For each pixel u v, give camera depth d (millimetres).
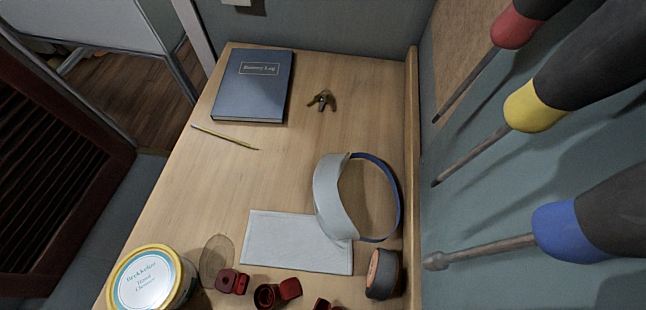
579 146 155
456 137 319
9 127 1058
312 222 471
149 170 1514
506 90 233
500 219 215
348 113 591
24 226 1162
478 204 250
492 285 213
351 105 602
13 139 991
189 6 634
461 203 283
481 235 238
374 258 398
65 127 1144
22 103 980
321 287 423
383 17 585
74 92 1174
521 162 201
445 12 470
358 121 580
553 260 161
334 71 655
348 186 507
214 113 573
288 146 551
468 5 376
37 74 1041
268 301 411
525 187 193
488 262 222
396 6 559
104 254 1296
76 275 1253
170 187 510
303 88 629
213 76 652
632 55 100
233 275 411
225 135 566
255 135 565
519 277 186
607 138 140
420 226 396
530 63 208
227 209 487
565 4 152
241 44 708
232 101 589
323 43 672
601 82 112
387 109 596
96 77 1876
